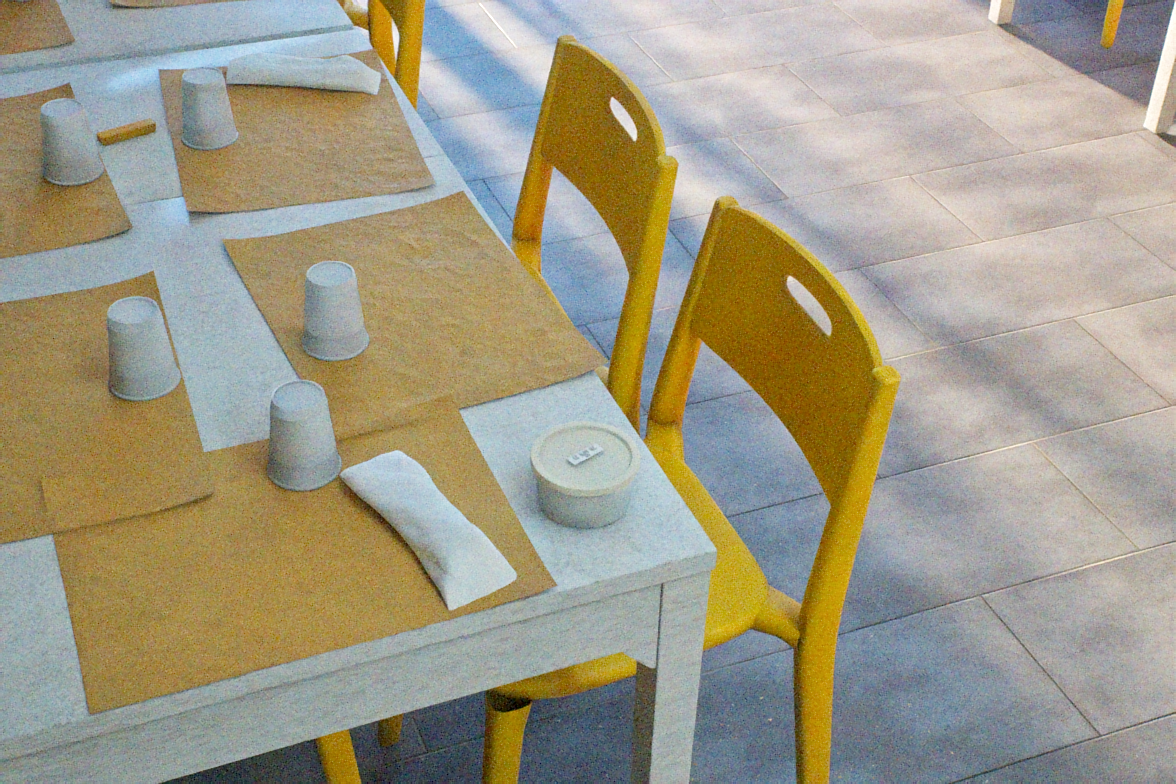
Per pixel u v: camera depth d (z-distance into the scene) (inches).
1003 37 166.92
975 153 146.71
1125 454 112.09
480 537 57.19
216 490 60.63
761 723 91.50
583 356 67.93
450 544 56.82
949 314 125.51
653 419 84.29
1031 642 97.29
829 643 72.54
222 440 63.09
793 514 105.99
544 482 58.52
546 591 56.77
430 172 80.62
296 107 85.75
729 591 74.33
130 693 52.48
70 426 63.40
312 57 90.70
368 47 91.96
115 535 58.52
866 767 89.21
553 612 57.56
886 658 95.84
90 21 93.48
